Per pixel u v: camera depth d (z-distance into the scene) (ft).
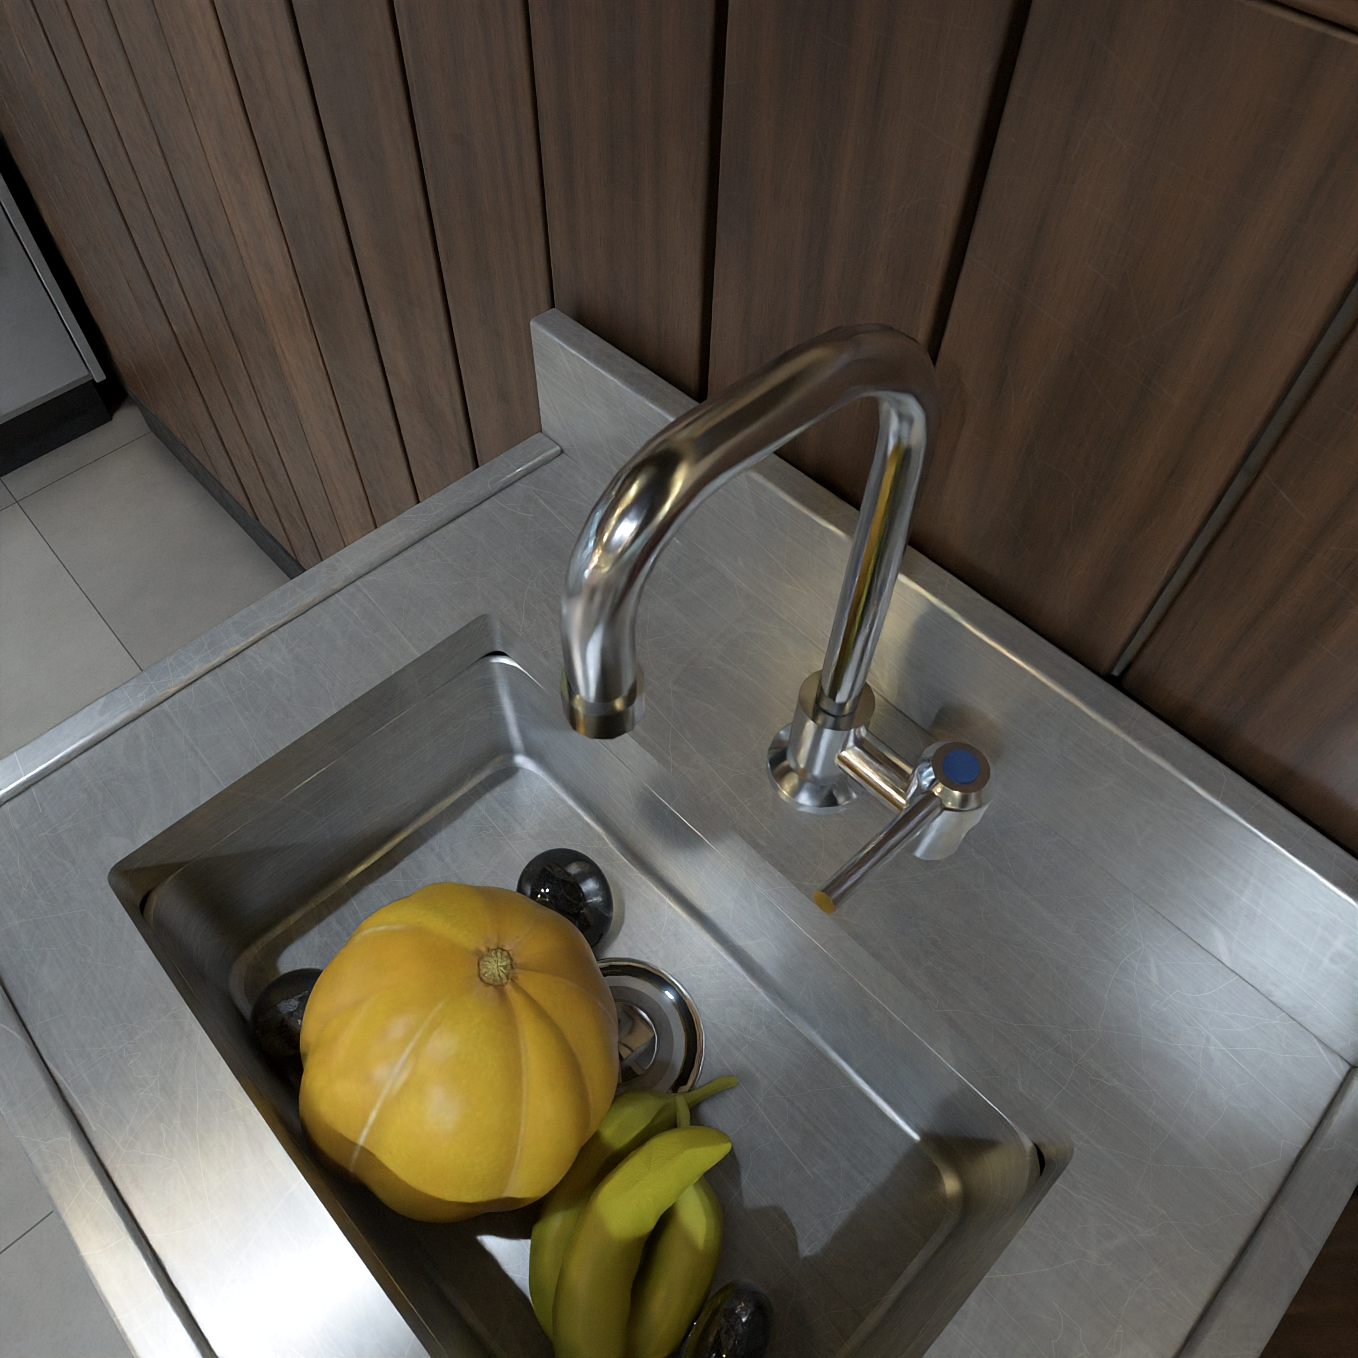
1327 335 0.924
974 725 1.494
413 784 1.916
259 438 4.188
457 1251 1.551
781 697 1.638
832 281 1.306
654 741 1.585
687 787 1.537
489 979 1.351
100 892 1.418
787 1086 1.711
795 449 1.571
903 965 1.374
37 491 5.853
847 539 1.468
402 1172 1.275
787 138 1.219
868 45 1.059
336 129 2.081
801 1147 1.652
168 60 2.552
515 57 1.514
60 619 5.271
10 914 1.394
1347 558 0.997
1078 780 1.386
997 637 1.360
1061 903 1.430
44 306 5.350
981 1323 1.118
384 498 3.333
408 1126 1.258
